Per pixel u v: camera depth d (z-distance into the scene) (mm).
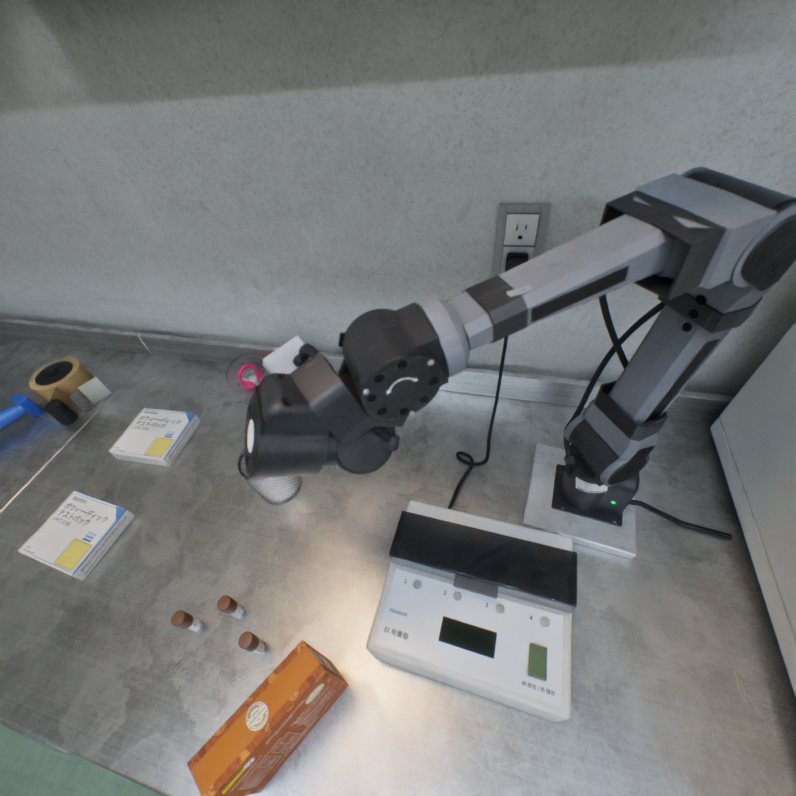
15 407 825
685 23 387
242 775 358
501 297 254
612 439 461
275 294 796
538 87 451
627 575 526
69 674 516
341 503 641
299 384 261
